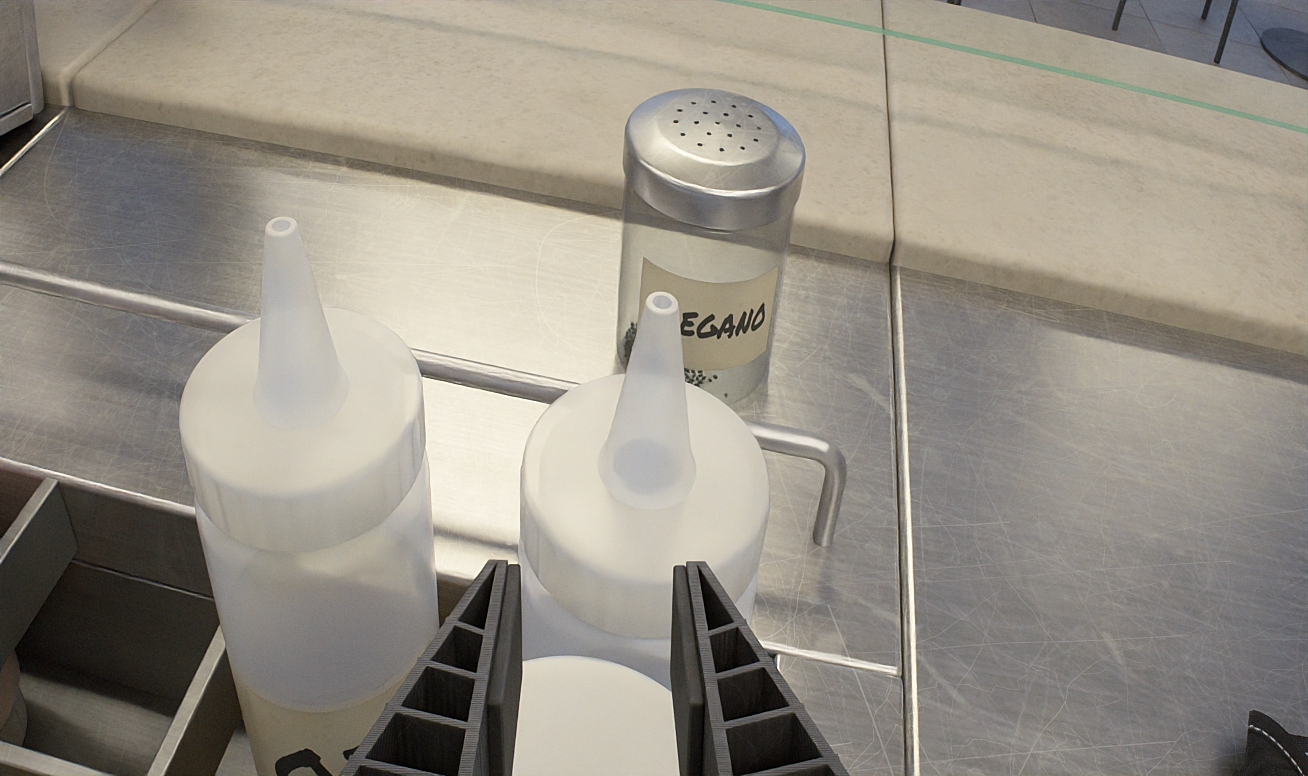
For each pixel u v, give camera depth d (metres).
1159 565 0.393
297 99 0.529
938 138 0.579
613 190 0.514
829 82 0.610
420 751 0.121
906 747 0.329
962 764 0.324
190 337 0.418
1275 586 0.391
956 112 0.604
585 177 0.513
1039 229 0.524
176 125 0.528
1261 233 0.554
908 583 0.374
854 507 0.397
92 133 0.515
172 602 0.383
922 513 0.399
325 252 0.468
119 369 0.400
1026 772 0.324
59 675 0.417
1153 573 0.390
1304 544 0.410
